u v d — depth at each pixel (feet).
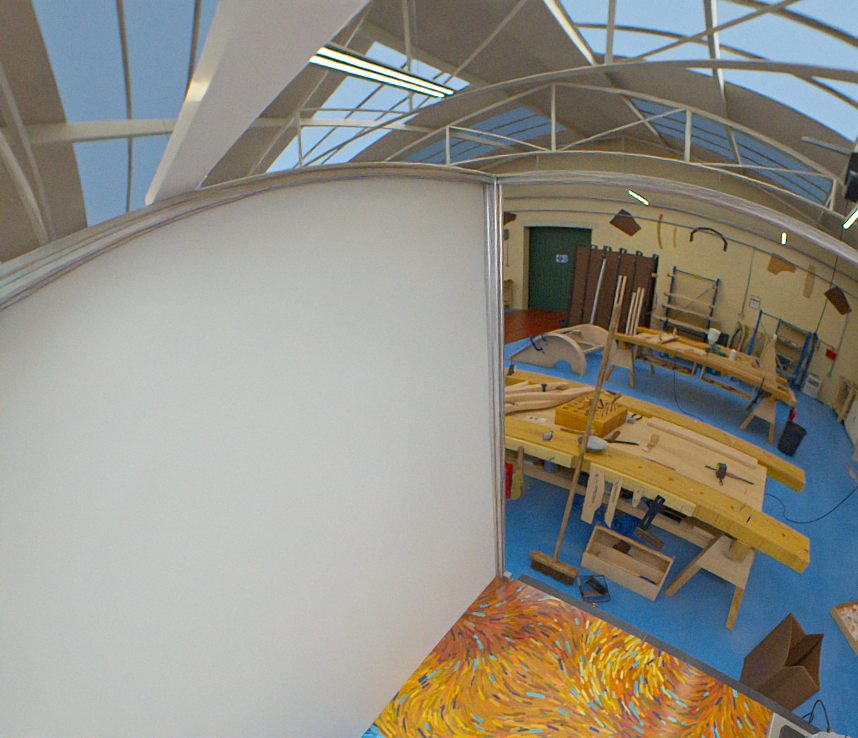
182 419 0.621
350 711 2.084
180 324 0.418
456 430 1.668
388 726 2.372
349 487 1.312
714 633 5.933
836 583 6.724
